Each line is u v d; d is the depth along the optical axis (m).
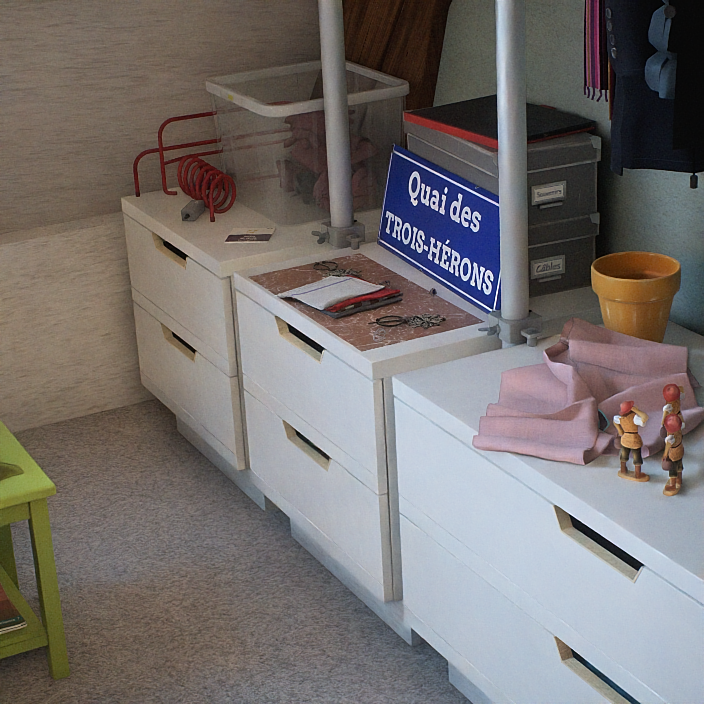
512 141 2.589
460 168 2.926
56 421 3.926
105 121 3.618
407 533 2.679
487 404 2.480
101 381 3.949
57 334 3.858
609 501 2.166
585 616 2.229
